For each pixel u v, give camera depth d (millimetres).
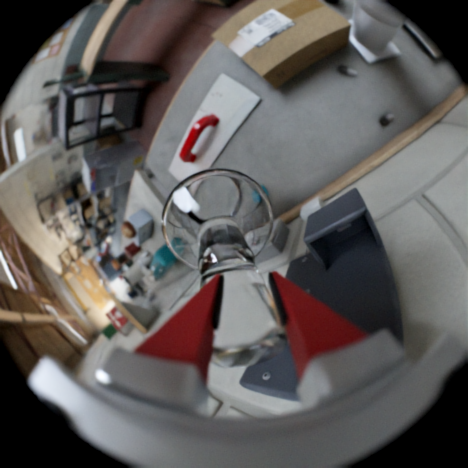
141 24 728
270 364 97
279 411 66
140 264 1019
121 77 763
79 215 2119
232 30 177
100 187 1644
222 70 326
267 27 153
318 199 334
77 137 1353
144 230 808
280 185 442
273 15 128
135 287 2211
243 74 316
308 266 177
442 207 76
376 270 96
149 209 797
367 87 207
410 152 177
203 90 379
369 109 236
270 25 148
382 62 140
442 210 75
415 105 153
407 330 53
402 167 180
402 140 197
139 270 1215
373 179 244
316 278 150
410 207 123
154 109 1465
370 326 67
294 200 446
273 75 239
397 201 152
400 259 101
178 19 692
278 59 195
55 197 1626
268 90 320
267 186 461
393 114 207
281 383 75
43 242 1760
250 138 410
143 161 1936
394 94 176
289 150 383
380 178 224
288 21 130
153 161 611
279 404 72
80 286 4615
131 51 1052
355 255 129
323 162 359
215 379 136
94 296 4893
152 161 614
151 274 751
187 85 385
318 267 161
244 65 299
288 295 56
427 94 106
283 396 65
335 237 164
